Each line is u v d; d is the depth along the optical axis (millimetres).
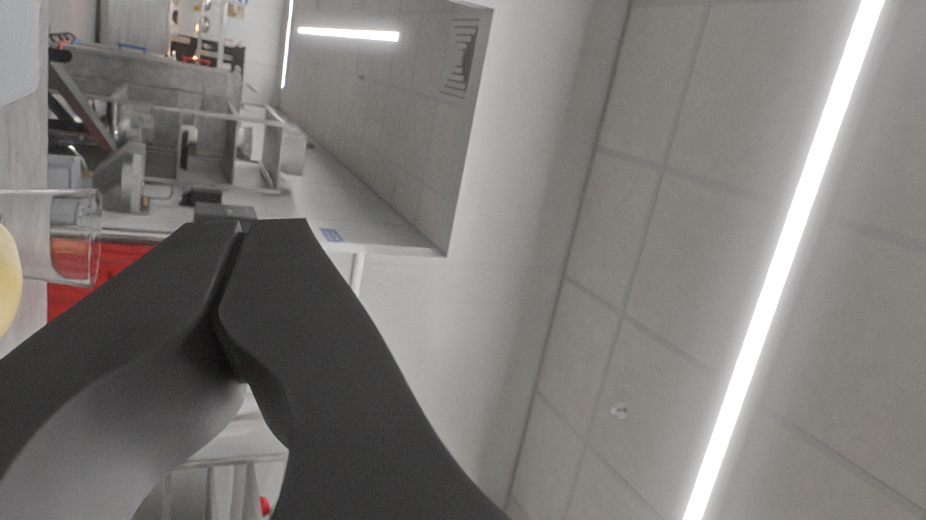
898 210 1566
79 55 5055
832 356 1699
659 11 2391
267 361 72
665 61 2346
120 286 83
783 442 1817
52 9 5469
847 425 1651
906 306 1536
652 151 2383
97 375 71
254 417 2456
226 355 87
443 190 4196
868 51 1597
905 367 1531
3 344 605
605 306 2582
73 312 80
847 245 1678
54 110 1404
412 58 4901
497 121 2491
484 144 2502
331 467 61
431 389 2796
